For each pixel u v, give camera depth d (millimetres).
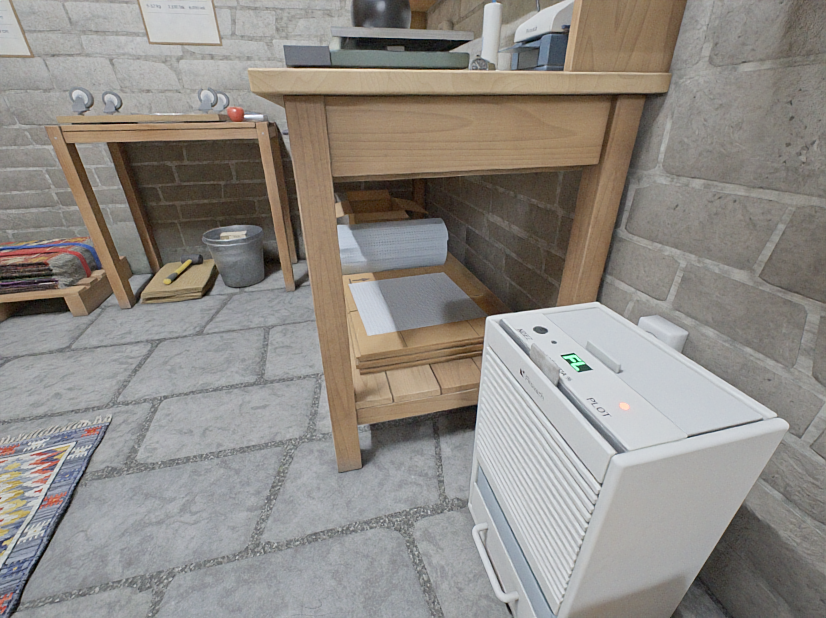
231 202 2100
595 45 595
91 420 1100
